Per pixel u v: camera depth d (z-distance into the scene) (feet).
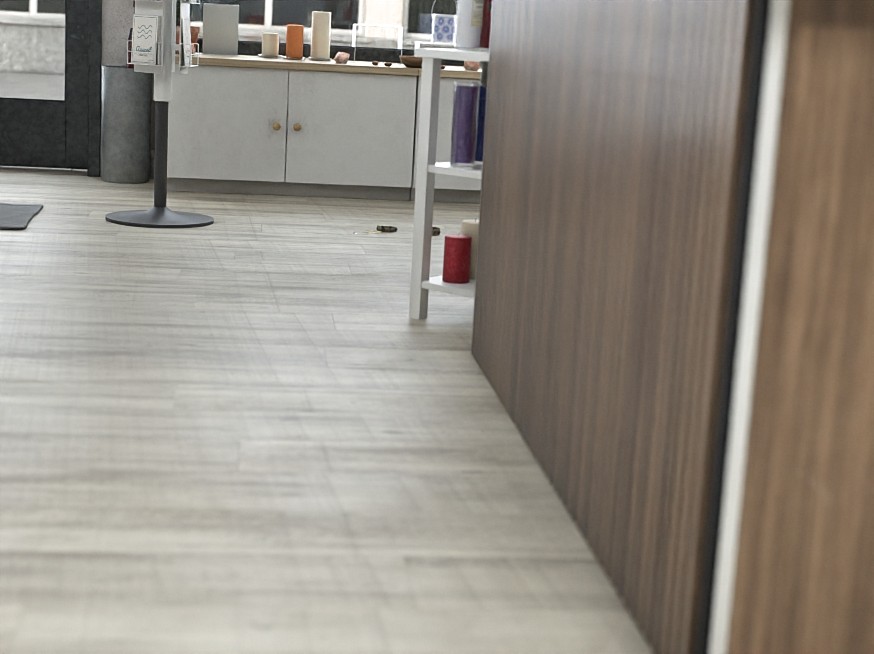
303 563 7.358
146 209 19.179
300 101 20.913
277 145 20.997
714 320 5.778
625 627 6.801
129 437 9.284
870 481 5.894
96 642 6.332
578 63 8.355
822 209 5.656
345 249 16.914
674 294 6.331
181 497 8.226
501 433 9.838
